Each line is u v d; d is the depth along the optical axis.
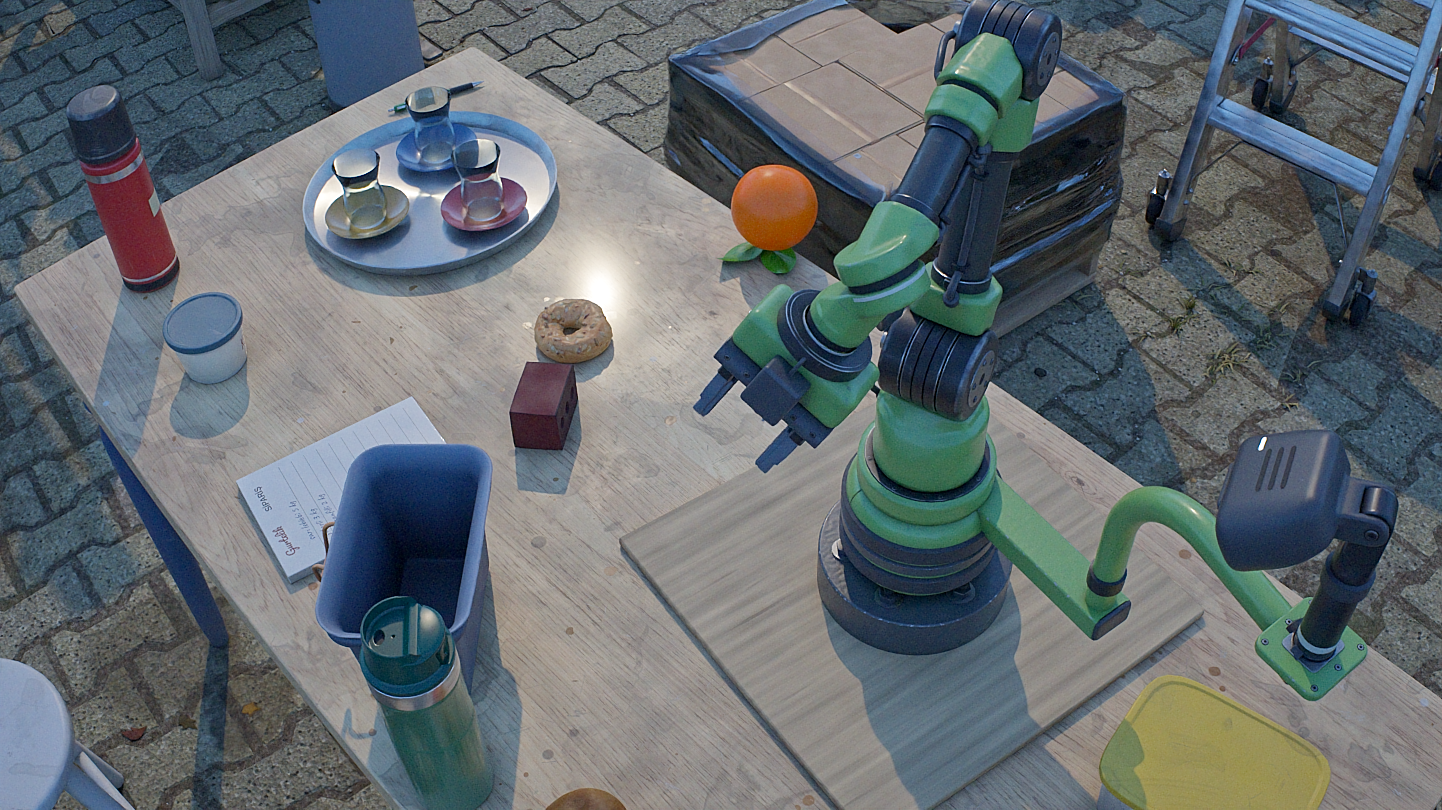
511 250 1.669
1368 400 2.482
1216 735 1.086
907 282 0.887
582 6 3.584
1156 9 3.506
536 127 1.849
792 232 1.581
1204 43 3.383
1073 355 2.603
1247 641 1.229
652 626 1.280
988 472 1.156
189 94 3.404
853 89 2.433
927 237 0.898
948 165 0.911
